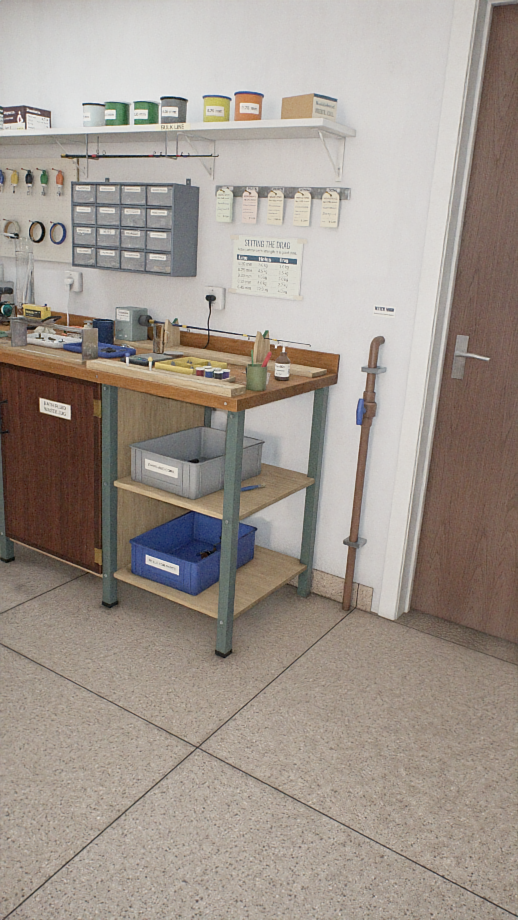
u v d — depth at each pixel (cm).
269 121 228.2
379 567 268.9
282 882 156.0
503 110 221.7
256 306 273.9
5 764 184.9
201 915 147.2
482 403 244.9
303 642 250.3
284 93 248.8
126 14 277.8
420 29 219.8
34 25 304.7
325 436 269.5
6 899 147.9
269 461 286.3
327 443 269.7
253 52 251.9
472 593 262.0
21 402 266.6
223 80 260.8
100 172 302.2
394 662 241.8
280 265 263.7
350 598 272.8
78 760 187.9
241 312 278.3
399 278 240.4
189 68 267.6
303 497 281.0
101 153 299.7
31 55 309.3
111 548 258.2
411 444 249.6
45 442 263.9
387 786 185.8
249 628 257.1
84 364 245.8
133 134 265.9
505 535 250.5
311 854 163.6
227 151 266.3
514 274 230.2
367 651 247.3
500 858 165.8
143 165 289.0
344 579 277.5
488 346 239.7
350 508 270.3
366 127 235.5
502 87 220.4
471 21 210.3
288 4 241.1
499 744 204.5
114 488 252.7
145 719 205.4
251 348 276.9
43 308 253.8
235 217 270.5
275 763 191.4
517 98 218.8
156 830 167.5
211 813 173.4
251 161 261.6
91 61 292.1
